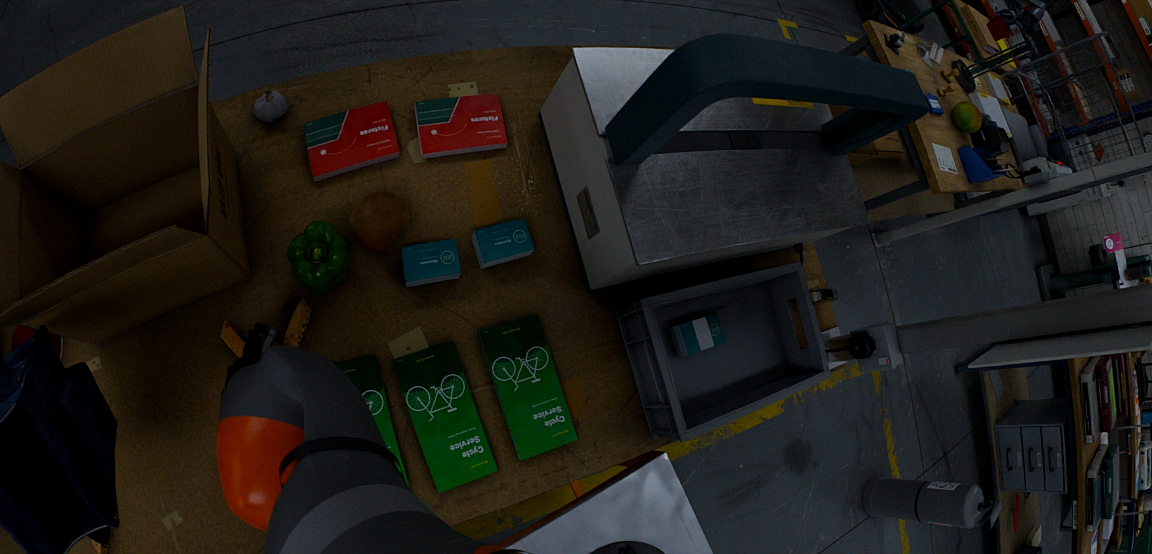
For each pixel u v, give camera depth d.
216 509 0.570
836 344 1.062
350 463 0.310
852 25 2.821
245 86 1.279
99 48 0.272
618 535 0.874
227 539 0.573
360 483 0.296
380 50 1.514
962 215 2.073
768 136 0.810
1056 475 2.333
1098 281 3.443
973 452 2.938
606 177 0.689
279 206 0.646
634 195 0.680
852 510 2.337
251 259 0.623
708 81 0.484
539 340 0.809
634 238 0.675
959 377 2.893
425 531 0.271
